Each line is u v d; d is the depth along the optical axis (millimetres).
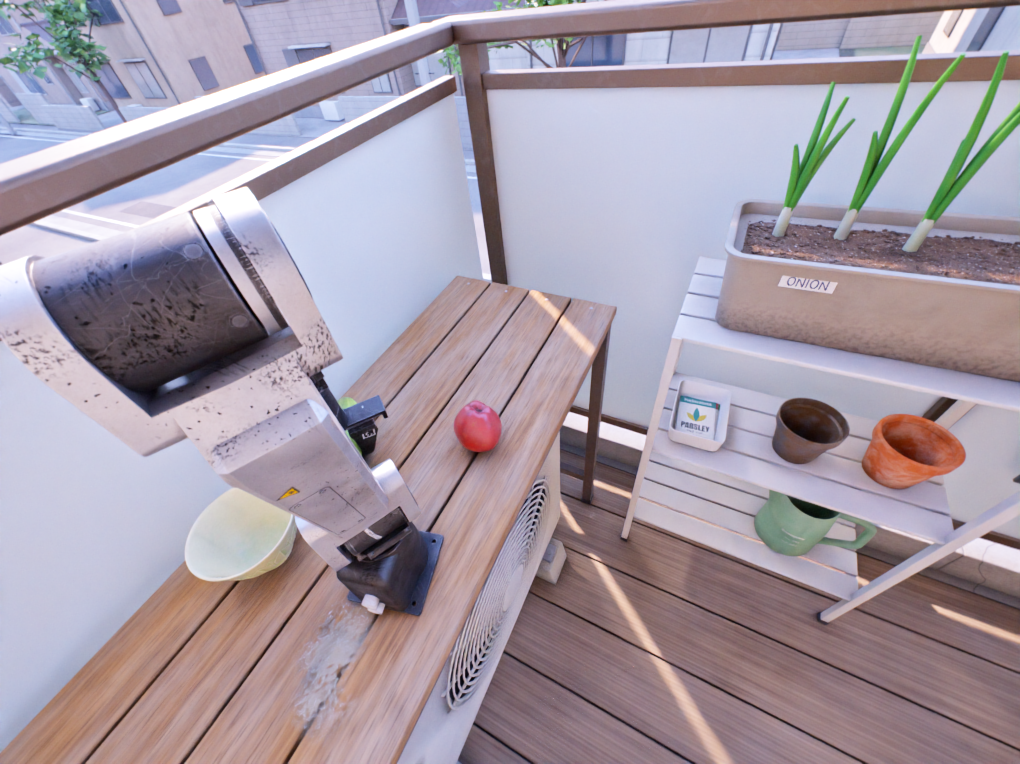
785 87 605
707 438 854
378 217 723
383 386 706
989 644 959
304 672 430
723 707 934
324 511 279
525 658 1040
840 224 575
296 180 571
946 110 550
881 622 1008
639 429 1257
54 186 350
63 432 422
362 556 412
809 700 927
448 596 464
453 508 536
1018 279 486
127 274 148
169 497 533
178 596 500
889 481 744
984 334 496
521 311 804
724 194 733
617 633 1054
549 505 969
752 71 601
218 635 464
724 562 1138
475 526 516
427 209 834
